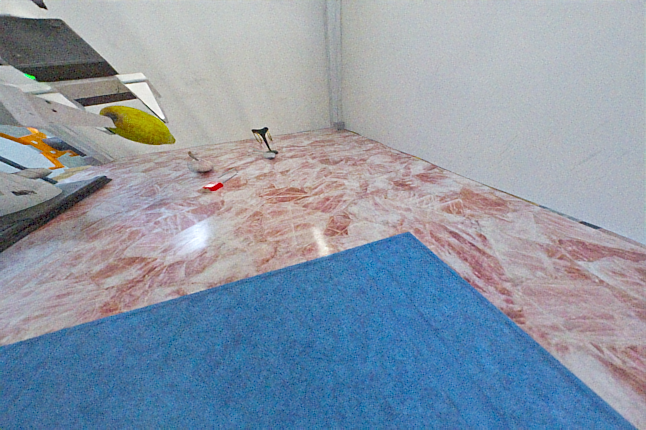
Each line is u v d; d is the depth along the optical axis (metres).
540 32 0.169
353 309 0.135
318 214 0.241
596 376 0.099
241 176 0.370
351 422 0.090
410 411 0.091
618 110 0.149
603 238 0.174
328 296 0.144
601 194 0.176
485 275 0.152
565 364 0.104
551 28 0.162
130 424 0.095
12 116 0.111
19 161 1.775
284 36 0.453
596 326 0.117
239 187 0.328
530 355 0.106
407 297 0.139
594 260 0.156
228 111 0.558
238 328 0.130
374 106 0.450
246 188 0.322
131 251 0.209
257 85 0.523
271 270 0.172
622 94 0.145
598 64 0.148
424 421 0.088
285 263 0.178
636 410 0.088
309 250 0.190
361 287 0.148
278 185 0.323
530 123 0.199
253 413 0.095
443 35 0.246
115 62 0.406
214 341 0.124
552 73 0.172
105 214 0.283
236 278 0.168
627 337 0.112
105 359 0.120
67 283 0.178
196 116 0.540
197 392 0.103
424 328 0.121
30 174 0.301
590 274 0.146
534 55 0.178
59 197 0.300
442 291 0.141
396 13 0.299
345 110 0.609
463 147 0.280
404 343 0.115
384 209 0.240
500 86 0.211
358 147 0.473
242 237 0.215
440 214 0.223
